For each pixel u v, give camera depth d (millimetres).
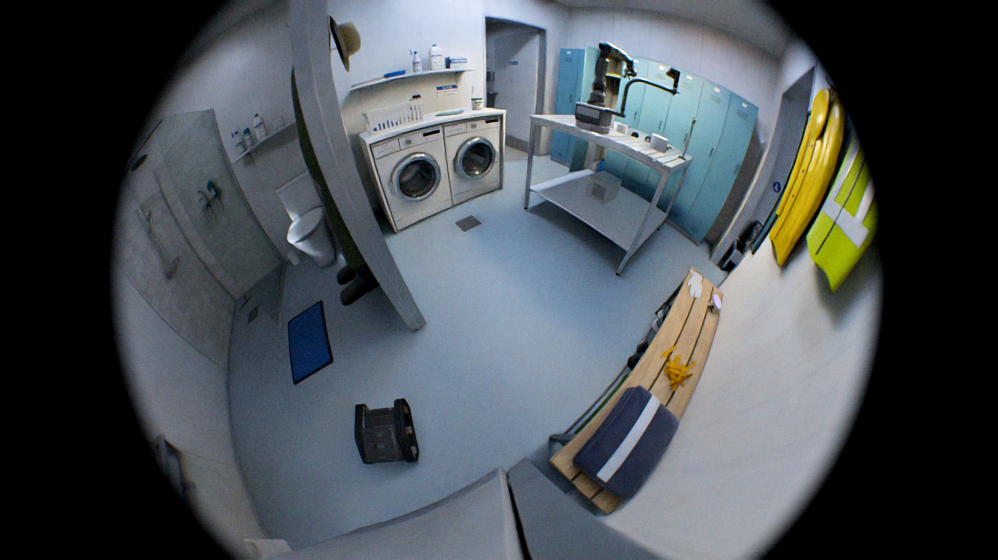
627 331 1209
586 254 1659
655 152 978
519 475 572
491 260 1616
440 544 177
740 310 557
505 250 1685
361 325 1248
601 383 1013
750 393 236
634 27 983
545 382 1042
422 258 1640
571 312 1318
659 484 297
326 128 386
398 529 323
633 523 217
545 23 1447
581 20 1361
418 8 816
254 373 864
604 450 435
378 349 1148
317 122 355
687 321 763
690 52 728
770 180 782
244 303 1272
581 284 1462
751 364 304
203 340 552
